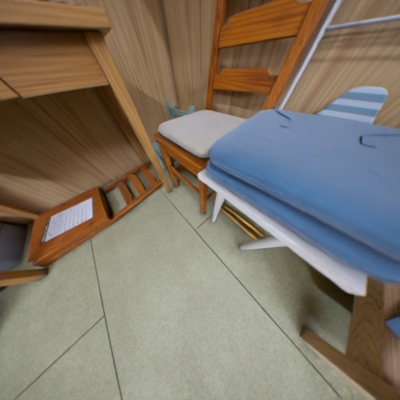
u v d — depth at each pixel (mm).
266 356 339
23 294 467
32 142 520
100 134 686
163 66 690
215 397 299
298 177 135
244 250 542
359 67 269
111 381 322
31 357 355
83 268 524
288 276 467
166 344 366
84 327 398
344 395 287
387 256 113
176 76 746
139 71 630
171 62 705
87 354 357
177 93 840
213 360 340
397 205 102
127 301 441
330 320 379
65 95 505
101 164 794
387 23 218
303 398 289
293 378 311
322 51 294
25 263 548
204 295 443
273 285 451
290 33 272
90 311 426
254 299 428
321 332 363
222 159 187
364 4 223
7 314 426
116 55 535
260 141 195
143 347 363
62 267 530
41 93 230
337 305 401
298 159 156
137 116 377
